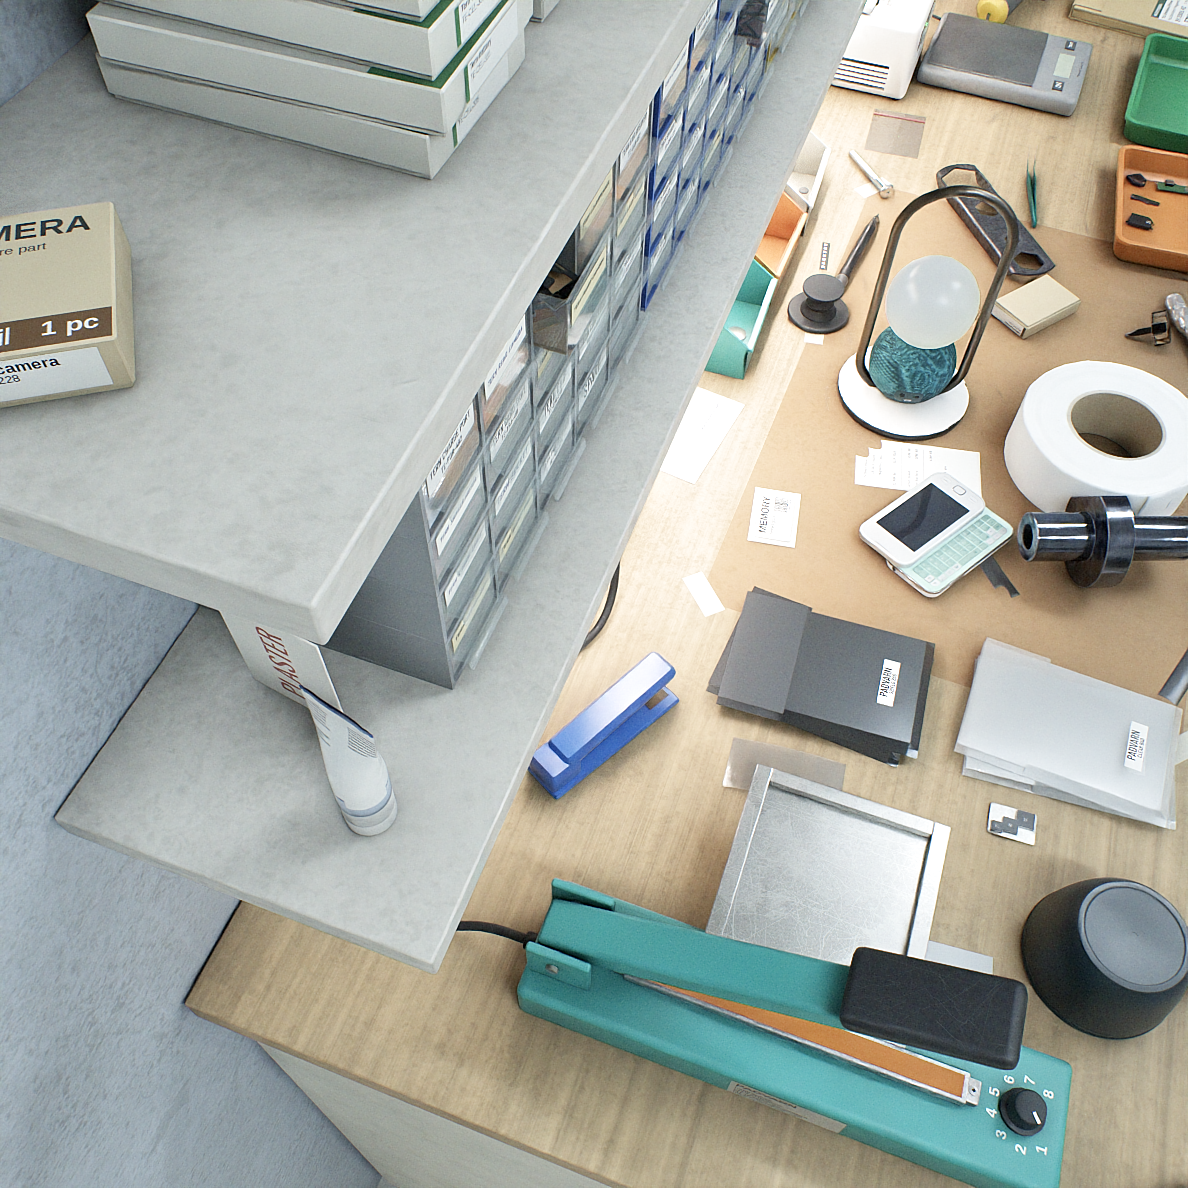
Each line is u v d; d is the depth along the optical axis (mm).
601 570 622
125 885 623
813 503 976
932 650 879
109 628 537
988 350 1089
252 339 320
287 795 543
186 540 279
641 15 423
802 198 1148
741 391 1052
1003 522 955
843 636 877
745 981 620
